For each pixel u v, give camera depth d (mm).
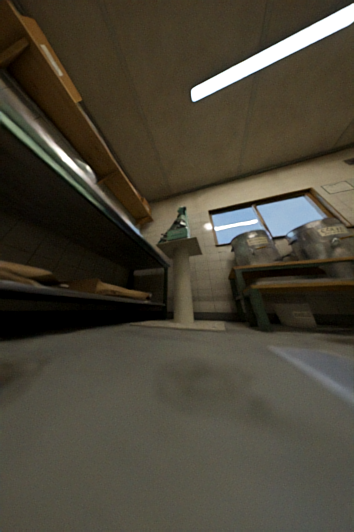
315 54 1109
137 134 1631
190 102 1374
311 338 454
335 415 116
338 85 1259
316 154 1803
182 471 74
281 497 64
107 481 70
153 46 1085
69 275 1008
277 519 58
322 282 603
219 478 71
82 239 996
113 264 1504
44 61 791
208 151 1795
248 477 72
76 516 58
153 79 1240
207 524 56
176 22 993
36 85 876
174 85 1272
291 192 1664
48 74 835
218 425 105
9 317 678
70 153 1183
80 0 926
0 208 709
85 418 110
